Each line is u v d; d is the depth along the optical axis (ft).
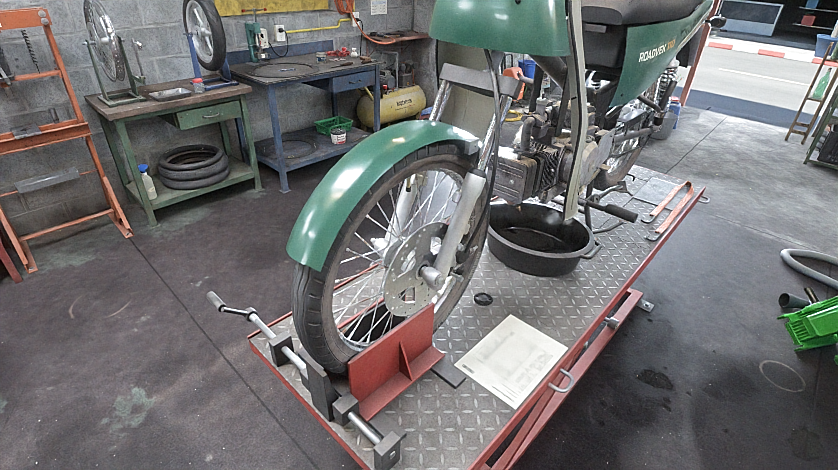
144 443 5.134
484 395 3.167
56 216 9.215
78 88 8.618
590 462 5.117
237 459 5.025
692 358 6.549
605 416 5.662
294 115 12.685
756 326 7.177
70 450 5.000
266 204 10.297
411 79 14.417
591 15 3.746
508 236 5.011
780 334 7.021
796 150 14.830
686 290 7.968
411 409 3.050
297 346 3.516
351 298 4.038
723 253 9.067
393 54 13.405
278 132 10.047
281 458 5.059
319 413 2.999
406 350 3.209
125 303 7.225
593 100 4.220
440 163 2.732
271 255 8.544
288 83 9.748
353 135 12.621
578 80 2.576
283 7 11.019
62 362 6.109
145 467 4.884
